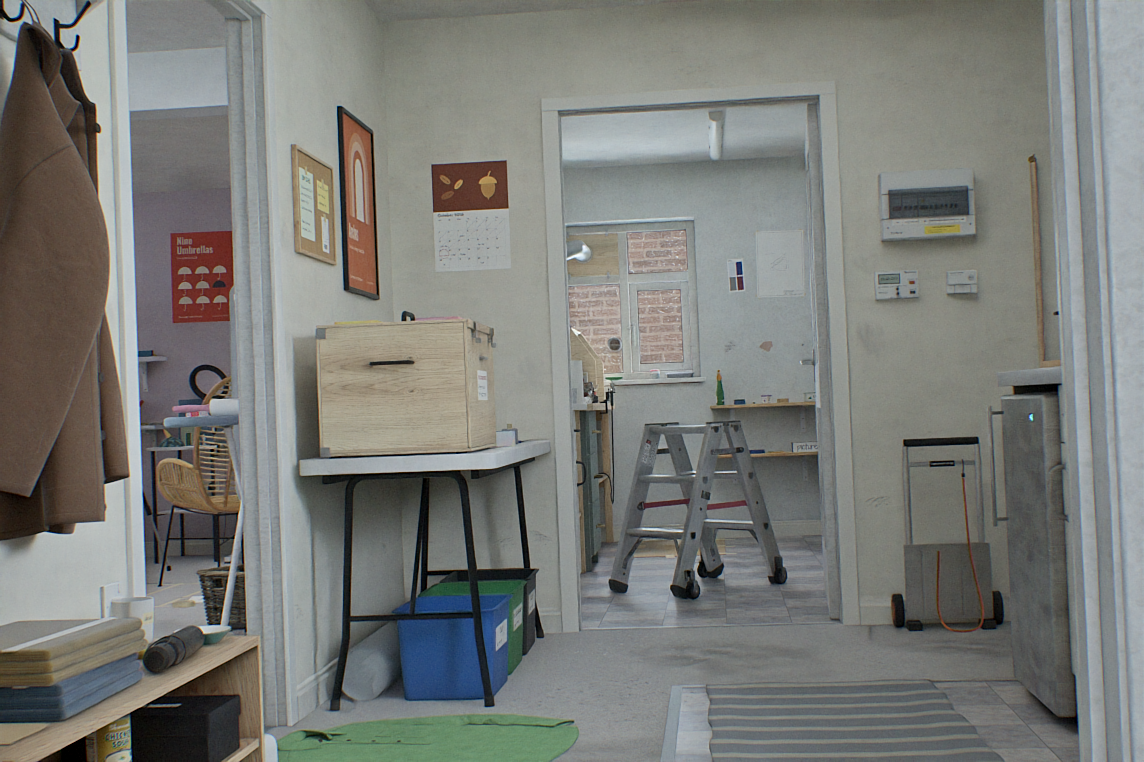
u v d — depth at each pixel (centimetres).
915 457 545.5
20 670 206.6
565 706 417.8
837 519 550.6
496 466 416.4
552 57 561.1
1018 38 544.5
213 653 262.9
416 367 419.9
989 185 544.6
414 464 415.4
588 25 560.0
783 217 919.1
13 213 239.2
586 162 911.5
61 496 238.9
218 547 740.1
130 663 234.5
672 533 646.4
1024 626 393.9
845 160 549.8
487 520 560.5
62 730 201.1
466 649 432.5
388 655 519.5
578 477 752.1
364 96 531.8
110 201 301.0
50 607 266.3
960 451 544.0
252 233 408.7
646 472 678.7
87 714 211.6
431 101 565.3
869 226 548.6
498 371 561.1
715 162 923.8
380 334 420.8
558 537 557.8
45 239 240.9
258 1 403.7
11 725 203.3
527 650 509.2
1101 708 116.1
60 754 260.0
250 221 408.8
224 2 391.3
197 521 951.9
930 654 477.2
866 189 548.9
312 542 439.1
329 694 445.2
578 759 354.1
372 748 372.5
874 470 546.9
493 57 563.3
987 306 543.9
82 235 245.4
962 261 545.1
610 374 944.9
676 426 674.7
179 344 955.1
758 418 918.5
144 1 527.0
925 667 454.9
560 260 558.1
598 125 793.5
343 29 504.7
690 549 639.9
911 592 529.5
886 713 388.2
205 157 840.9
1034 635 381.7
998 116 544.7
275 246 409.7
